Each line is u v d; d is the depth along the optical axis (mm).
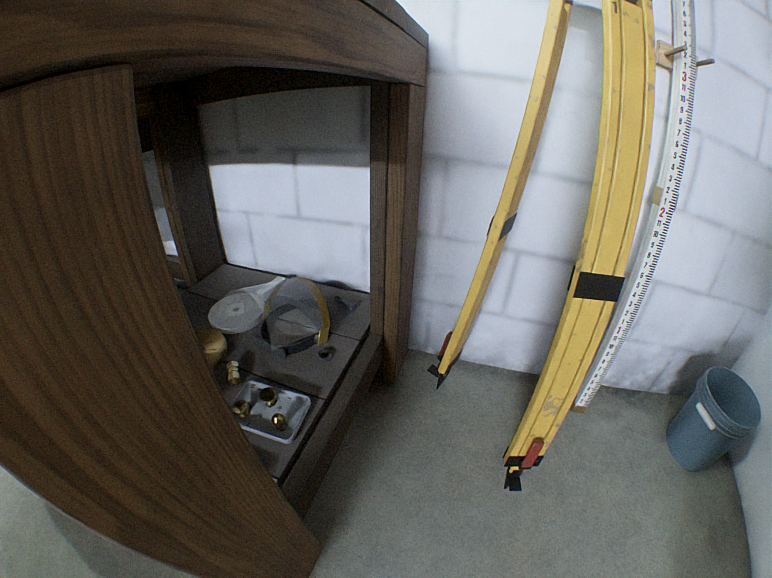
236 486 226
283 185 861
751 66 273
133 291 126
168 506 148
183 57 116
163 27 93
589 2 393
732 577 218
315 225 901
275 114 750
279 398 605
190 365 171
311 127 745
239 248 1047
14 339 64
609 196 339
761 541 226
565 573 422
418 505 602
